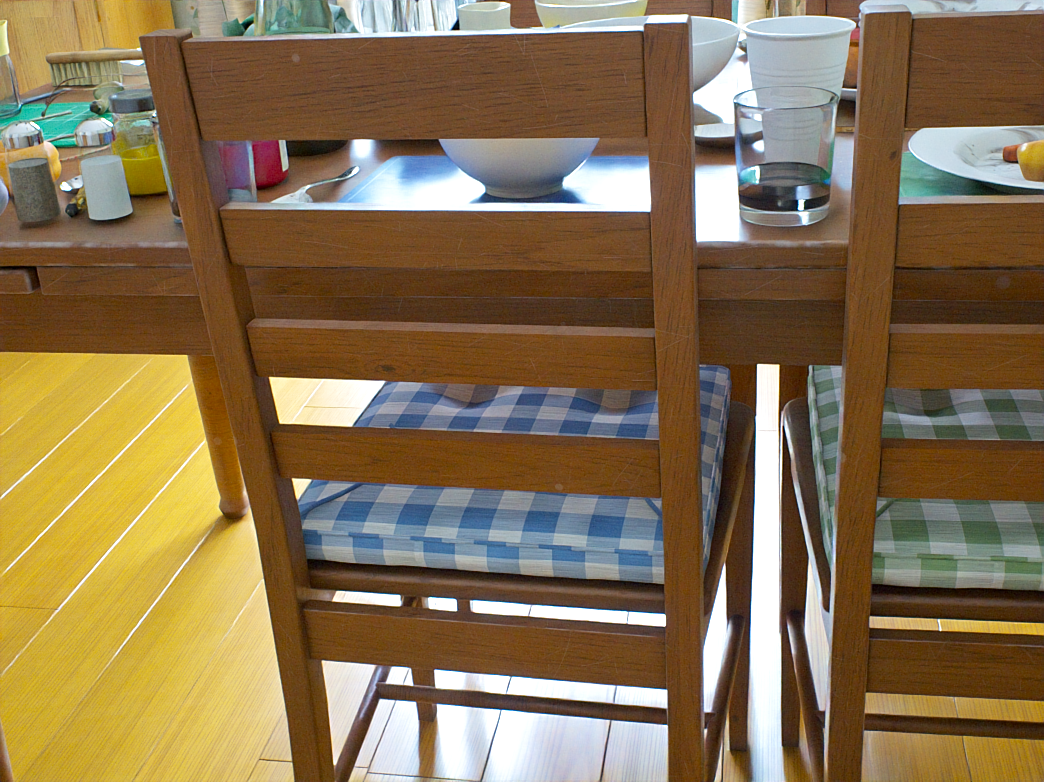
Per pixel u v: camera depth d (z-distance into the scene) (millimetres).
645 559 1020
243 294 946
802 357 1035
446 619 1050
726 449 1250
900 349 871
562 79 800
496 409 1257
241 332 946
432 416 1250
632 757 1503
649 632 1017
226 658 1729
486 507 1084
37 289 1135
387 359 938
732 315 1031
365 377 951
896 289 926
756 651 1675
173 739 1581
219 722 1606
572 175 1101
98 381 2637
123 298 1123
